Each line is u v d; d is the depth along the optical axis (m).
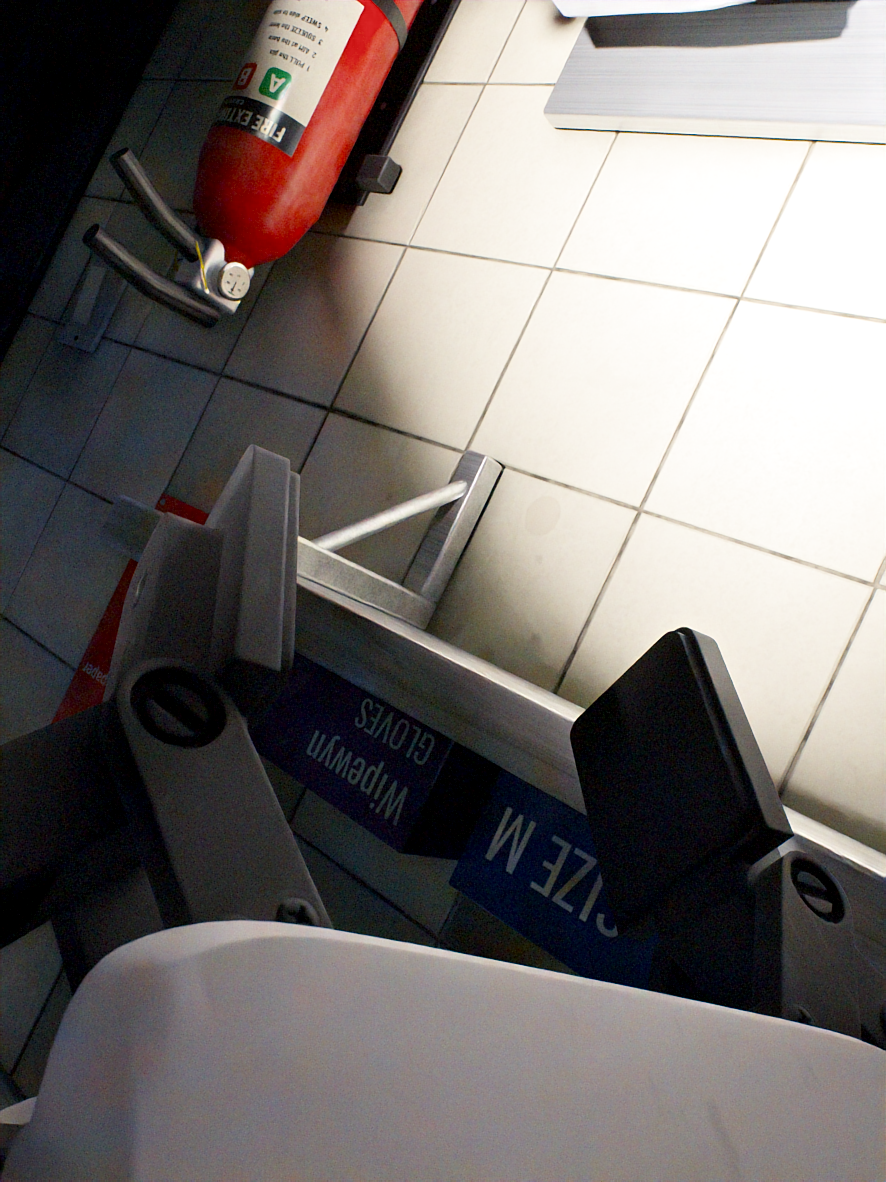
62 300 1.100
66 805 0.085
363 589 0.628
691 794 0.140
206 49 1.082
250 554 0.108
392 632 0.427
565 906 0.404
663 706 0.152
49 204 1.205
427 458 0.742
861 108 0.597
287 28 0.764
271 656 0.099
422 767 0.457
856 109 0.599
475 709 0.392
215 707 0.096
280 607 0.105
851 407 0.575
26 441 1.060
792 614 0.560
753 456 0.600
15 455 1.070
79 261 1.104
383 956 0.078
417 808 0.452
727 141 0.674
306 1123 0.064
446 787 0.460
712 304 0.644
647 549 0.621
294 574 0.112
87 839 0.084
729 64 0.660
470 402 0.734
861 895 0.299
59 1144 0.059
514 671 0.650
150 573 0.115
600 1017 0.085
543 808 0.422
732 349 0.628
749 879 0.132
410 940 0.636
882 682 0.524
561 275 0.720
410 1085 0.070
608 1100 0.078
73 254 1.116
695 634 0.154
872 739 0.519
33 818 0.082
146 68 1.143
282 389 0.854
